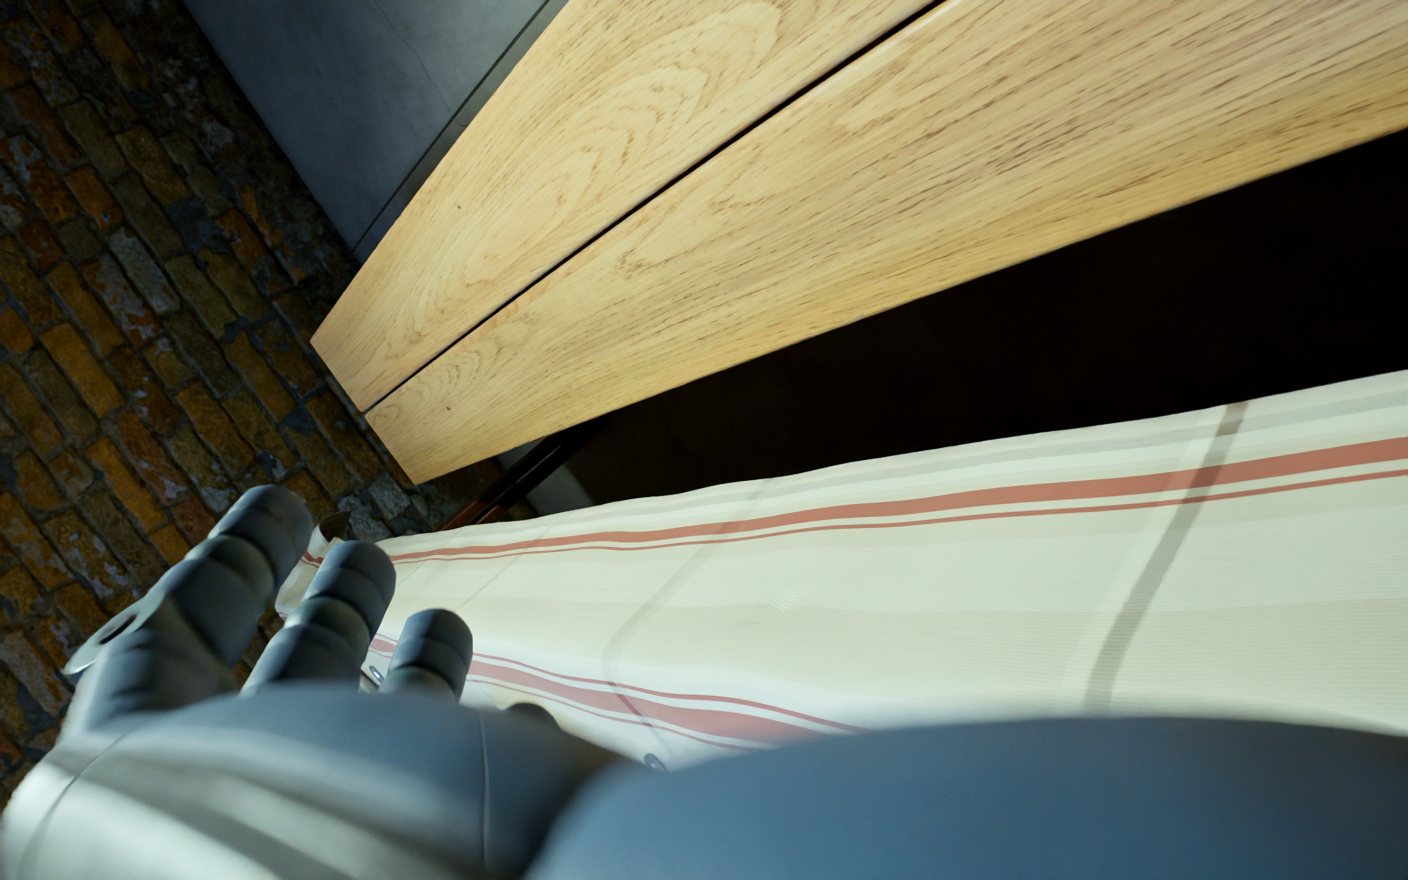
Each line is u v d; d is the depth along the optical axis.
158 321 2.134
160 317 2.138
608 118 0.730
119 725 0.062
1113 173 0.482
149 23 2.141
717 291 0.774
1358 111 0.378
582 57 0.705
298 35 1.896
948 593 0.398
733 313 0.777
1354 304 0.837
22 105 1.986
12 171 1.971
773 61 0.590
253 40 2.052
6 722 1.858
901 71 0.532
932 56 0.512
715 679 0.468
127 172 2.117
